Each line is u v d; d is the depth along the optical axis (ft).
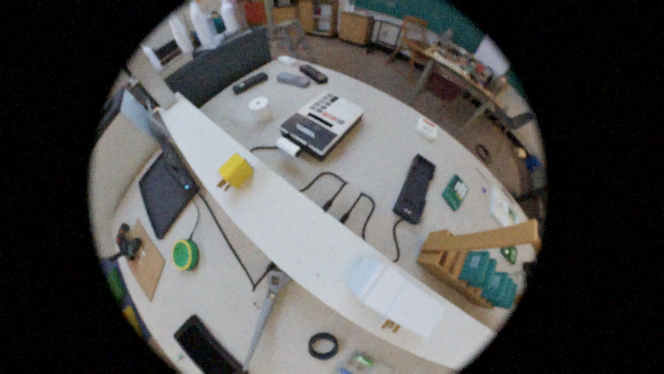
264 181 0.739
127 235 0.938
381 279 0.404
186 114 0.986
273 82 1.698
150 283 0.786
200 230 1.015
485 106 2.673
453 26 3.379
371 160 1.240
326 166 1.216
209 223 1.039
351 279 0.540
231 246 0.973
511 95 3.475
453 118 5.103
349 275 0.582
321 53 6.901
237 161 0.641
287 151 1.088
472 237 0.540
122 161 1.021
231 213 0.678
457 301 0.777
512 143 4.964
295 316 0.815
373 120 1.420
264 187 0.727
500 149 4.646
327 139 1.147
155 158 1.302
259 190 0.722
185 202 1.059
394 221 1.050
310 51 4.718
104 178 0.832
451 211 1.067
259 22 9.670
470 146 4.524
